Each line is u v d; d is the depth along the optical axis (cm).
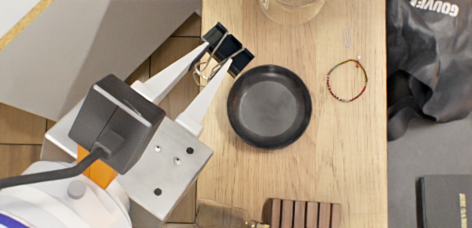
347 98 79.7
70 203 34.0
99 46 134.4
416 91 96.1
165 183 41.7
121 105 31.2
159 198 40.7
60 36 113.6
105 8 120.3
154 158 42.6
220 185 78.4
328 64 80.3
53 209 34.1
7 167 178.9
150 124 31.1
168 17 158.6
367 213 77.8
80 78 140.8
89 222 34.8
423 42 94.7
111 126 31.9
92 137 32.6
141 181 41.0
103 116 31.8
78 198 34.3
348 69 80.2
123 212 37.1
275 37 80.9
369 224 77.7
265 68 78.3
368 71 80.2
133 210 41.0
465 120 103.3
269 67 78.1
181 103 180.9
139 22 143.3
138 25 144.4
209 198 78.2
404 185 102.0
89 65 138.8
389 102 103.8
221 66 52.4
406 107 99.9
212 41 54.5
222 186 78.4
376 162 78.7
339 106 79.6
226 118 79.5
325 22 81.1
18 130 180.2
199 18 184.1
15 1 120.5
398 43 96.8
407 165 102.4
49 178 28.2
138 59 166.7
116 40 140.2
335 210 75.5
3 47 99.4
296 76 77.6
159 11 148.8
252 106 79.2
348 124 79.3
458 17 103.5
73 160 40.6
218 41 54.9
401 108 103.0
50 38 110.8
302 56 80.5
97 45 132.9
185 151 44.0
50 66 121.0
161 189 41.2
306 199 78.1
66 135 40.9
